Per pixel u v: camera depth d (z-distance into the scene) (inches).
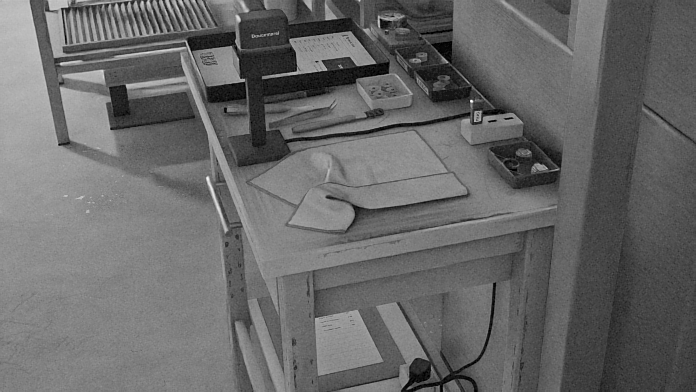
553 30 53.25
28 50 158.84
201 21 134.41
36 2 119.05
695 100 40.81
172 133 131.65
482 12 60.94
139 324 95.66
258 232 47.81
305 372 51.44
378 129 56.90
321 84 62.20
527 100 56.71
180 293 99.97
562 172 44.31
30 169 123.69
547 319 48.62
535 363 56.21
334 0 141.58
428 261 50.51
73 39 129.39
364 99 60.47
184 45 129.01
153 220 112.41
